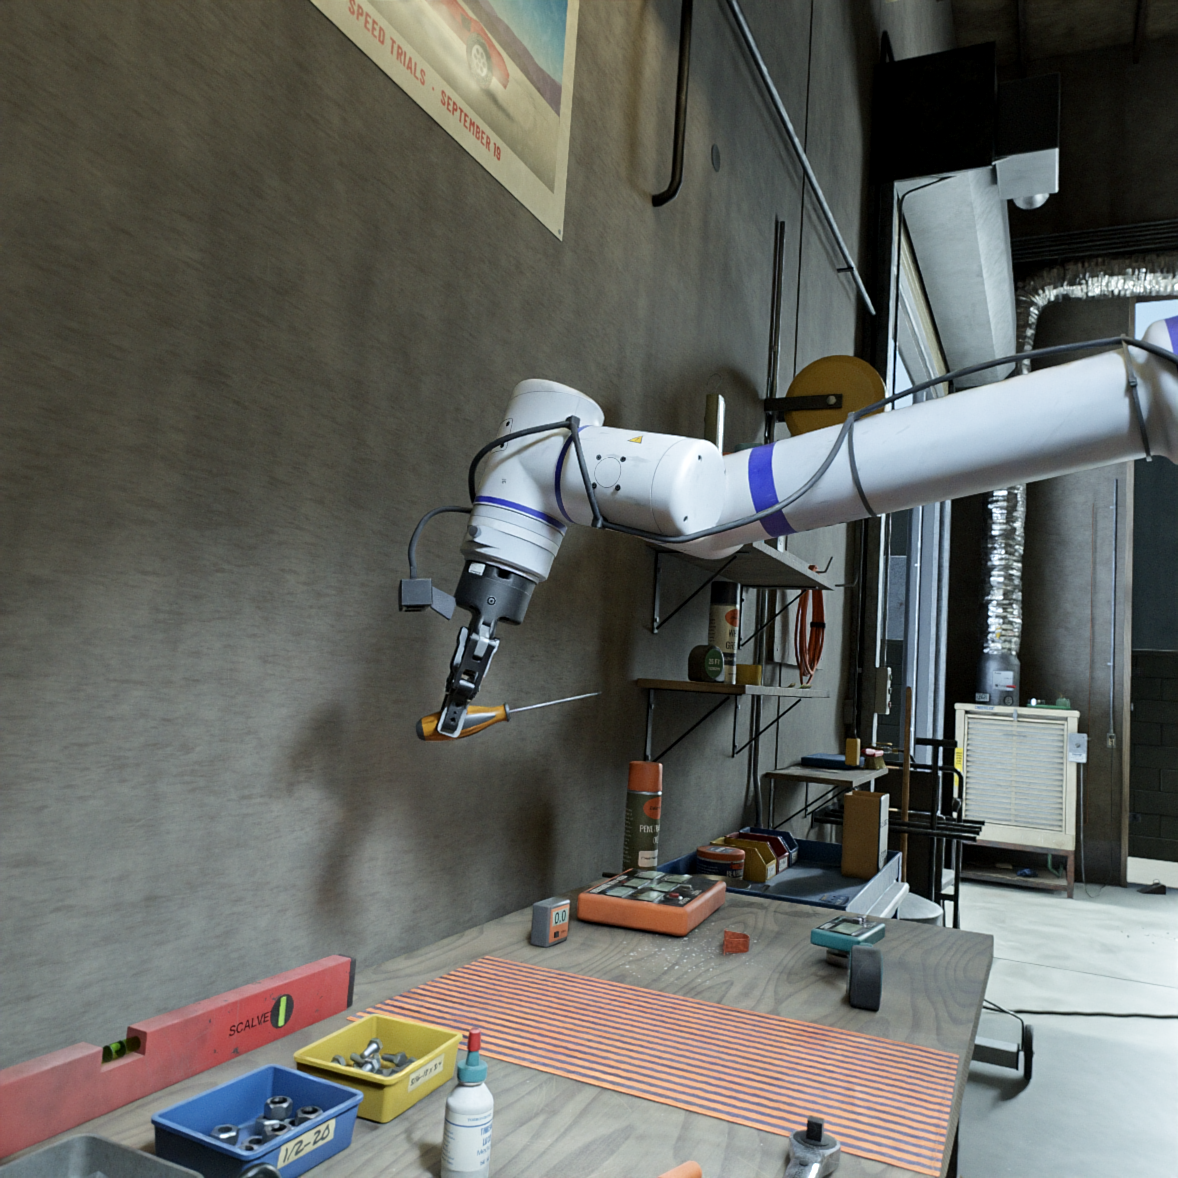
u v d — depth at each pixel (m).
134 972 0.933
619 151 1.920
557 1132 0.822
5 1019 0.818
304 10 1.116
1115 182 7.704
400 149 1.283
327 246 1.159
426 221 1.339
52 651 0.850
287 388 1.103
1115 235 7.624
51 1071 0.757
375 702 1.259
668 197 2.065
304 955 1.148
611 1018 1.102
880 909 2.109
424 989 1.161
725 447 2.578
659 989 1.222
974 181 4.403
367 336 1.229
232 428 1.031
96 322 0.882
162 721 0.957
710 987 1.244
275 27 1.075
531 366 1.616
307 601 1.140
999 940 5.275
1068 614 7.506
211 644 1.011
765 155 2.870
